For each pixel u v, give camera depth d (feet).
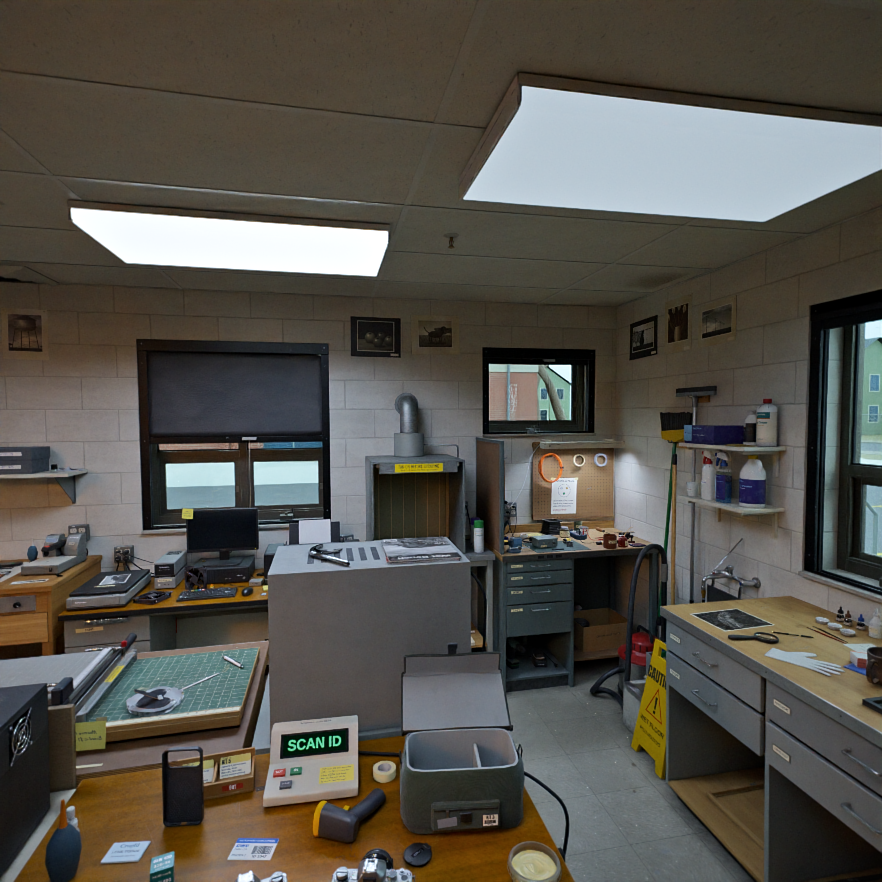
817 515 8.416
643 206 6.484
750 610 8.157
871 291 7.495
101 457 11.560
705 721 8.523
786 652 6.706
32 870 3.598
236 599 10.199
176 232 7.341
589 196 6.172
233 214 7.301
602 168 5.479
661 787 8.710
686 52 4.162
